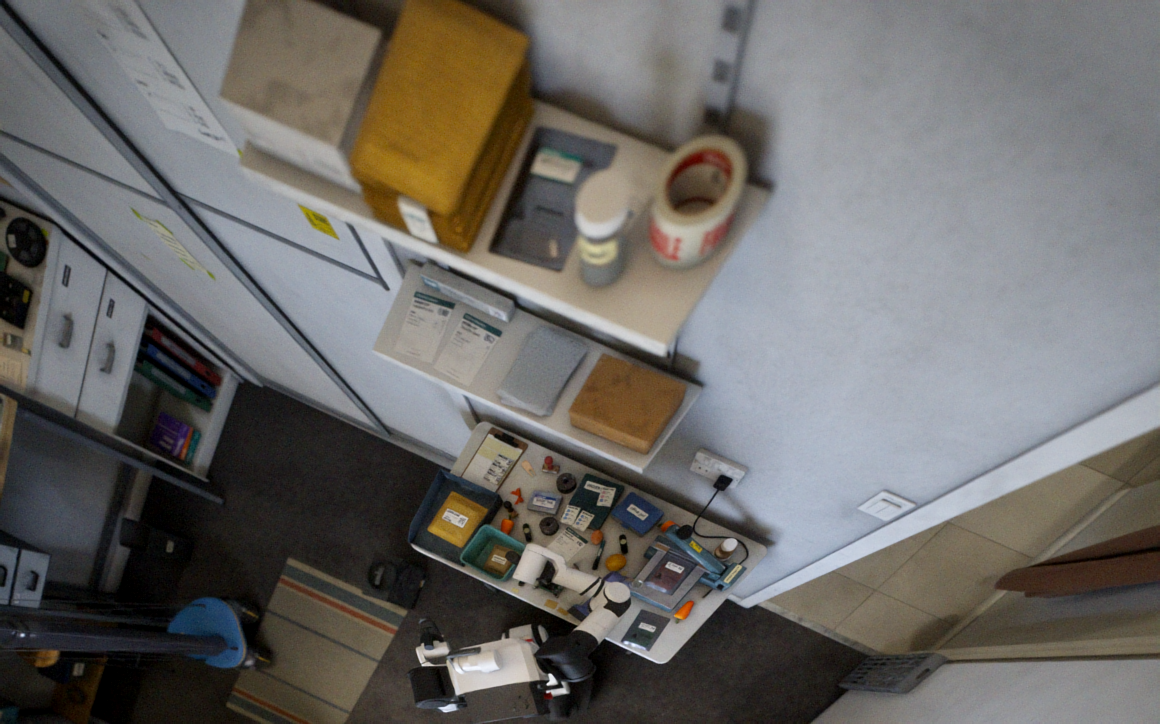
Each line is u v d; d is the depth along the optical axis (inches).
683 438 37.09
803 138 15.98
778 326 23.45
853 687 71.36
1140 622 44.10
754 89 15.35
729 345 26.03
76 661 85.92
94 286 58.46
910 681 60.00
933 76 13.35
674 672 80.89
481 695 39.67
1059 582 50.67
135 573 98.83
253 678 100.67
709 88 15.60
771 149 16.68
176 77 27.61
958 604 68.78
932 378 22.35
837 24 13.23
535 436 49.62
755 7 13.63
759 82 15.13
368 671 93.91
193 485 89.44
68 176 42.91
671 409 29.06
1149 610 44.22
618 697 84.49
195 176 35.93
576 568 52.33
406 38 16.60
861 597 71.19
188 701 106.89
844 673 75.06
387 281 34.14
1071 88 12.46
